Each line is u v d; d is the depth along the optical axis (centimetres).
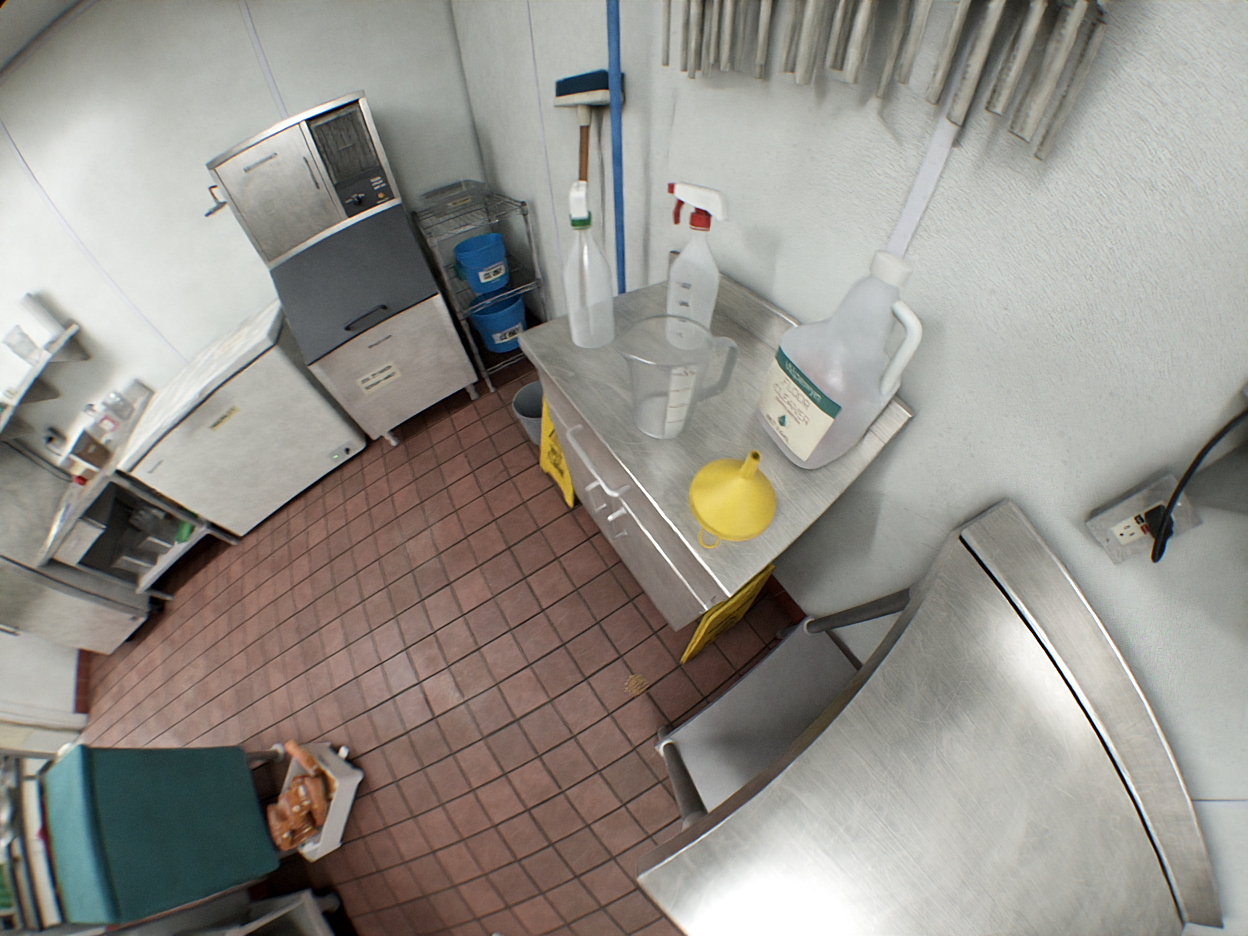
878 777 24.5
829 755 26.8
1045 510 28.1
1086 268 13.8
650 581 88.6
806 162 34.4
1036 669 27.0
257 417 98.9
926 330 35.3
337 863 54.1
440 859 64.6
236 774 48.5
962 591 35.3
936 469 43.7
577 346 61.0
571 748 92.1
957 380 34.5
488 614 116.4
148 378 72.6
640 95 45.8
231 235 73.3
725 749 72.7
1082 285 14.9
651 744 93.2
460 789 80.7
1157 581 13.2
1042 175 12.7
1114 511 17.6
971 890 12.8
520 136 89.1
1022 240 18.4
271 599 109.9
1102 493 19.8
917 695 28.9
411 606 116.1
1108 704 17.7
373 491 144.1
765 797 25.0
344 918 40.5
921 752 25.0
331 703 90.3
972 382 32.6
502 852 69.4
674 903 18.8
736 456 47.7
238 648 93.7
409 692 97.8
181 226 51.9
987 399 31.5
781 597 113.5
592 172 74.3
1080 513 23.2
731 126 38.7
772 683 81.8
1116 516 17.5
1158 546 10.2
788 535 41.3
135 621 69.2
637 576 103.9
